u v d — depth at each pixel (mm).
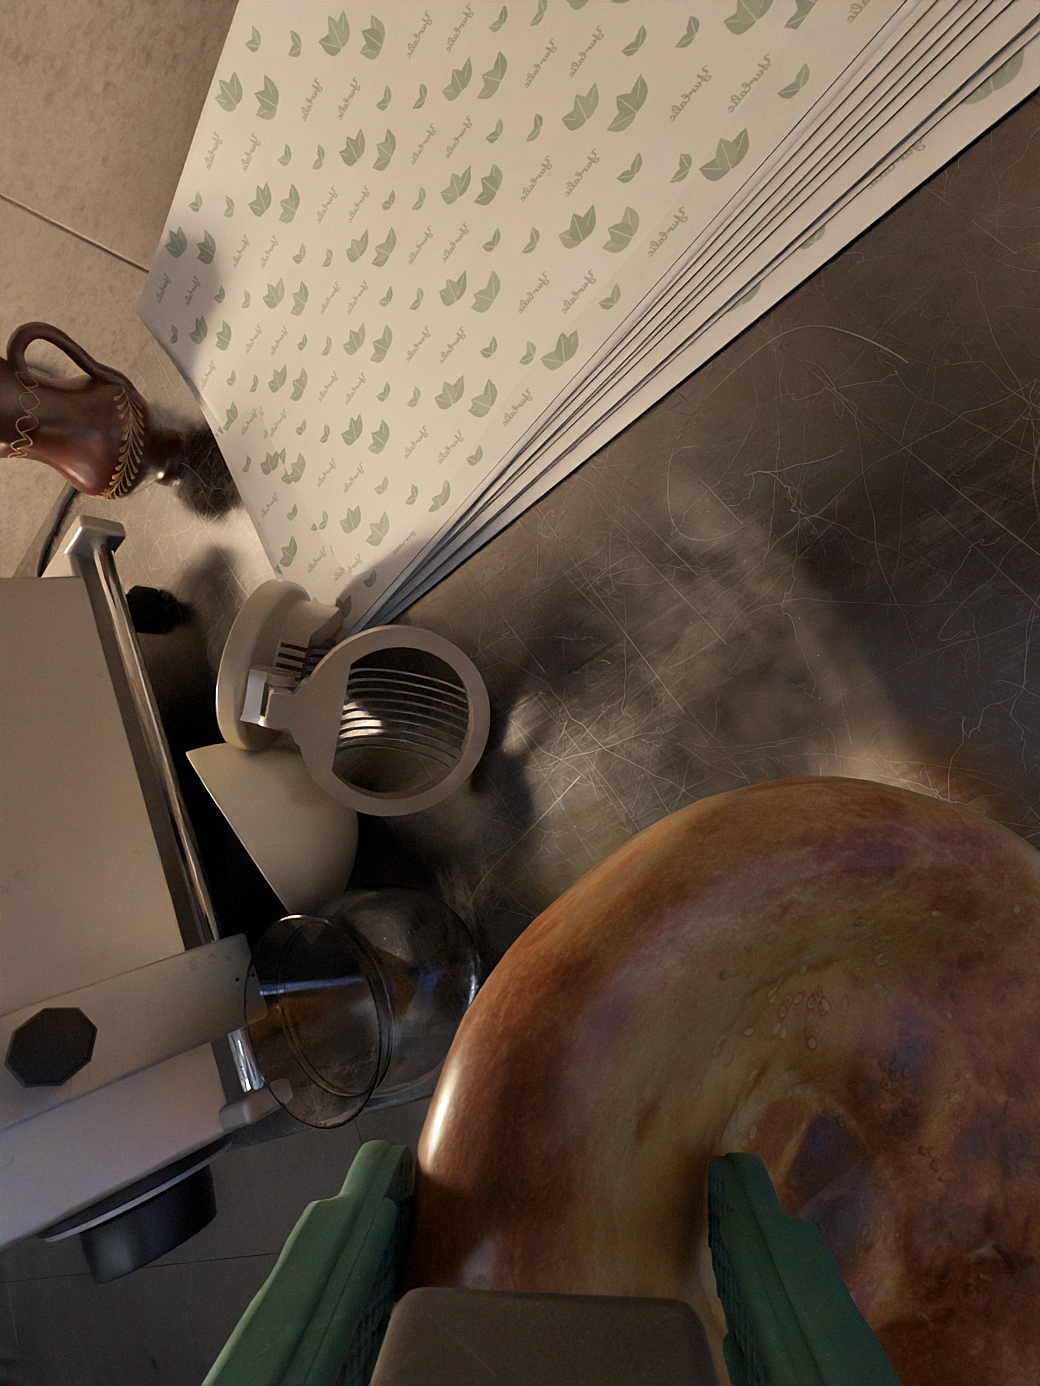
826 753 300
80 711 514
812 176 291
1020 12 251
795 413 305
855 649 293
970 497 268
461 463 400
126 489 566
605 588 361
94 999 410
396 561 432
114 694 532
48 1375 2990
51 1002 399
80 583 556
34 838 464
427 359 412
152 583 633
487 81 381
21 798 470
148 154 505
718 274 316
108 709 525
